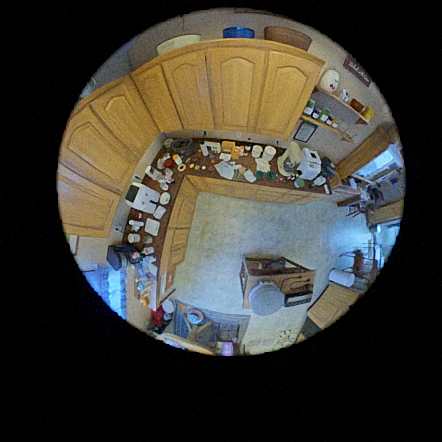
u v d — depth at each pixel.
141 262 0.629
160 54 0.244
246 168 1.224
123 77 0.236
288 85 0.398
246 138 1.285
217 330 0.596
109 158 0.405
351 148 0.806
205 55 0.300
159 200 1.023
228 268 1.357
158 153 1.273
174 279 1.170
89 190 0.260
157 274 0.617
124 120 0.443
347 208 1.720
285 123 0.673
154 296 0.556
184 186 1.320
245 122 0.763
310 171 0.990
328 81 0.303
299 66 0.260
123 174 0.567
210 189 1.716
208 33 0.226
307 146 1.129
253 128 0.818
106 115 0.274
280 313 0.766
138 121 0.590
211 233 1.663
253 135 1.215
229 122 0.782
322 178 0.994
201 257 1.442
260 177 1.155
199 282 1.196
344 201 1.582
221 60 0.327
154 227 0.853
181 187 1.239
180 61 0.308
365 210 1.044
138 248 0.721
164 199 1.024
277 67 0.316
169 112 0.701
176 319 0.647
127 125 0.490
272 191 1.329
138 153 0.697
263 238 1.608
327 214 1.721
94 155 0.275
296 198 1.436
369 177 0.704
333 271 0.967
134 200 0.683
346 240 1.310
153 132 0.822
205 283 1.195
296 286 0.574
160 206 0.924
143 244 0.749
